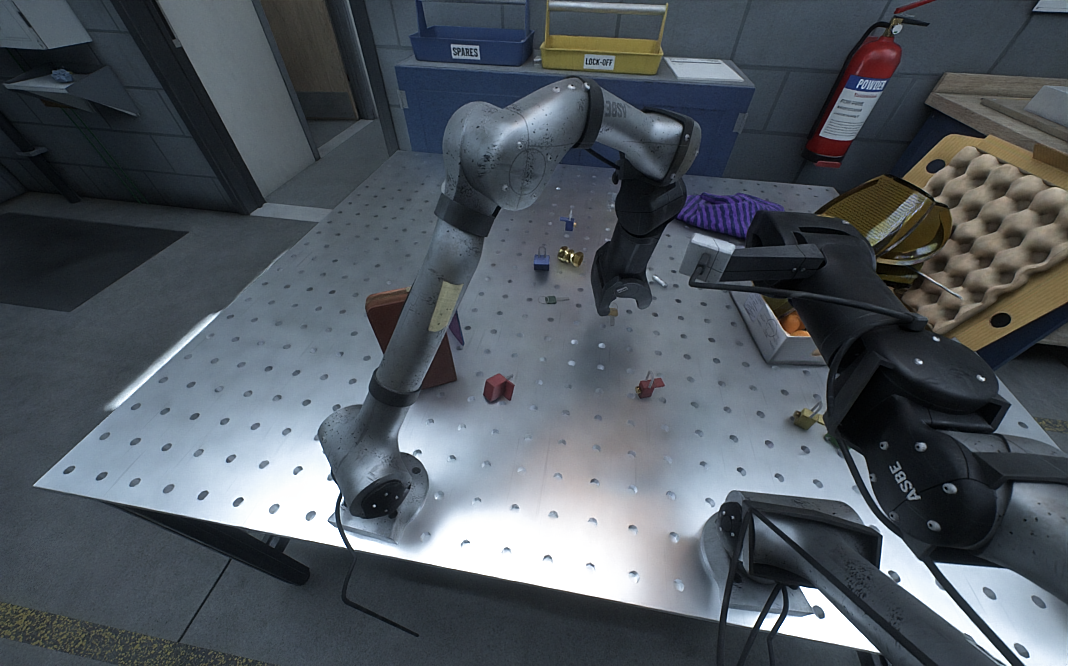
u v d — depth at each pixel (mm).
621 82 1214
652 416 584
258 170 2433
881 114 1490
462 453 536
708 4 1341
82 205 2389
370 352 663
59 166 2319
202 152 2076
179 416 569
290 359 649
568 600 1002
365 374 630
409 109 1376
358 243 899
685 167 426
